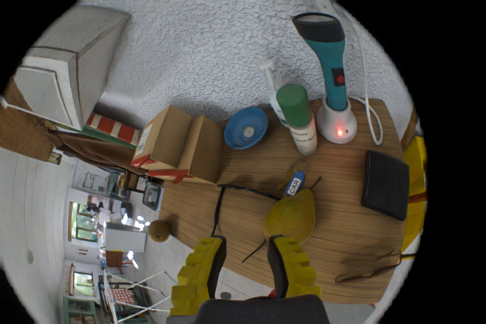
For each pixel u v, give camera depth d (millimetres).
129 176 1493
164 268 1832
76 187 3230
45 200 1299
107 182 3830
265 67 135
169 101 362
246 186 286
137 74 247
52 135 413
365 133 113
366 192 101
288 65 159
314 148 181
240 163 312
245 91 271
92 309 1270
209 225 330
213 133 337
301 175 201
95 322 978
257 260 221
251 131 295
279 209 160
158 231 389
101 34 63
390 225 55
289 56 139
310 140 160
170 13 91
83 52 63
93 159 662
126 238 2196
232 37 138
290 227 139
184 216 409
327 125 158
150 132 349
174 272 1642
